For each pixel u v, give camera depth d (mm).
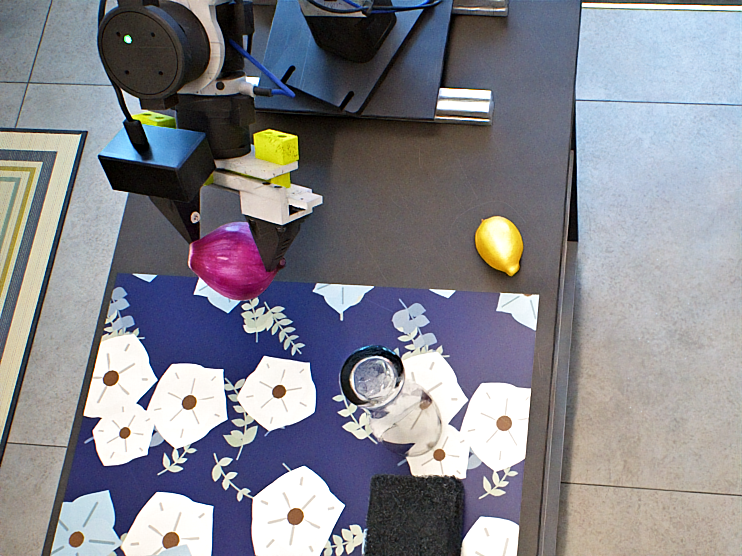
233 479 946
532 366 960
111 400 983
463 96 1033
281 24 1074
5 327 1912
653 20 2031
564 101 1056
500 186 1028
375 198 1036
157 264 1030
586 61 2012
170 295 1016
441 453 938
